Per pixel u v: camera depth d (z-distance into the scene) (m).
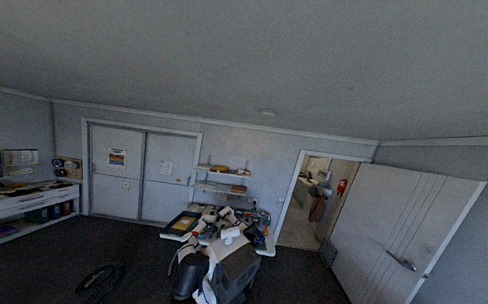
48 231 1.516
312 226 2.338
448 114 0.526
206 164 1.616
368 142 1.432
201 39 0.308
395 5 0.190
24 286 1.004
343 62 0.319
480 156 0.764
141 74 0.549
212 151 1.580
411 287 0.837
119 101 1.202
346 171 1.840
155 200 1.827
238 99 0.694
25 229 1.437
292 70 0.379
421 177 0.923
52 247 1.336
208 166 1.482
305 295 1.214
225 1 0.217
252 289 1.203
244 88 0.547
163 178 1.756
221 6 0.226
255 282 1.268
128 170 1.725
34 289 0.995
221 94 0.655
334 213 1.870
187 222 1.269
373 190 1.256
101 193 1.818
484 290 0.654
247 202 1.677
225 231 0.697
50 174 1.722
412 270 0.847
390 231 1.030
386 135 1.078
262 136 1.508
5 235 1.318
